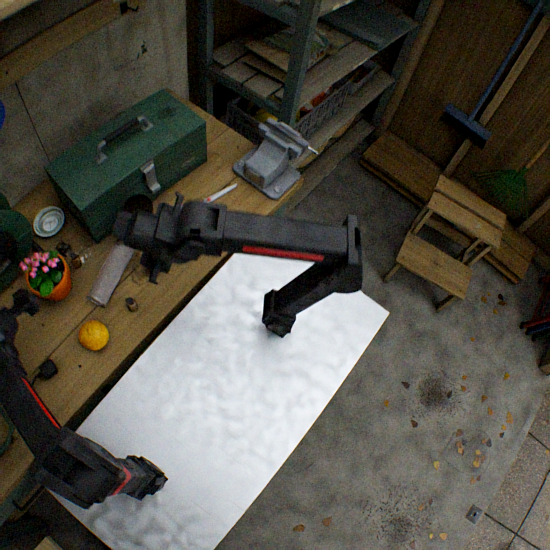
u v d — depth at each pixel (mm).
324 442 1756
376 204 2304
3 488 758
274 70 1324
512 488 1750
